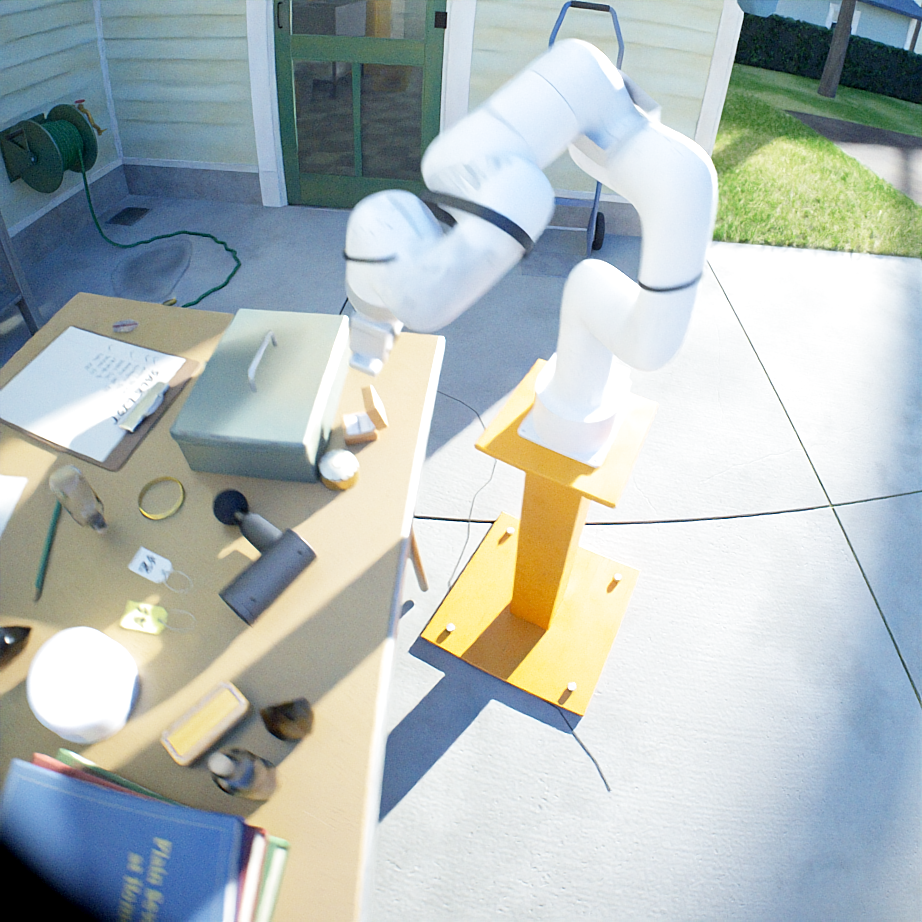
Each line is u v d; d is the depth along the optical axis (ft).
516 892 1.753
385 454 2.065
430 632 3.217
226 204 8.343
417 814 2.088
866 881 1.747
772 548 4.276
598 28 7.741
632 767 2.546
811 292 8.626
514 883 1.801
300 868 0.713
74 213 6.587
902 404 6.254
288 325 2.284
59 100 5.984
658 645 3.397
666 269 1.567
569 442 2.268
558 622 3.460
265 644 1.253
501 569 3.803
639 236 9.563
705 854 2.020
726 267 8.994
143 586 1.266
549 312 7.153
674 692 3.059
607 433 2.338
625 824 2.195
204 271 6.571
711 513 4.597
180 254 6.798
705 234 1.575
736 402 6.037
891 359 7.146
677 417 5.715
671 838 2.118
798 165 14.941
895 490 4.947
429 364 2.608
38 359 1.921
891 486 4.998
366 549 1.661
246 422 1.747
